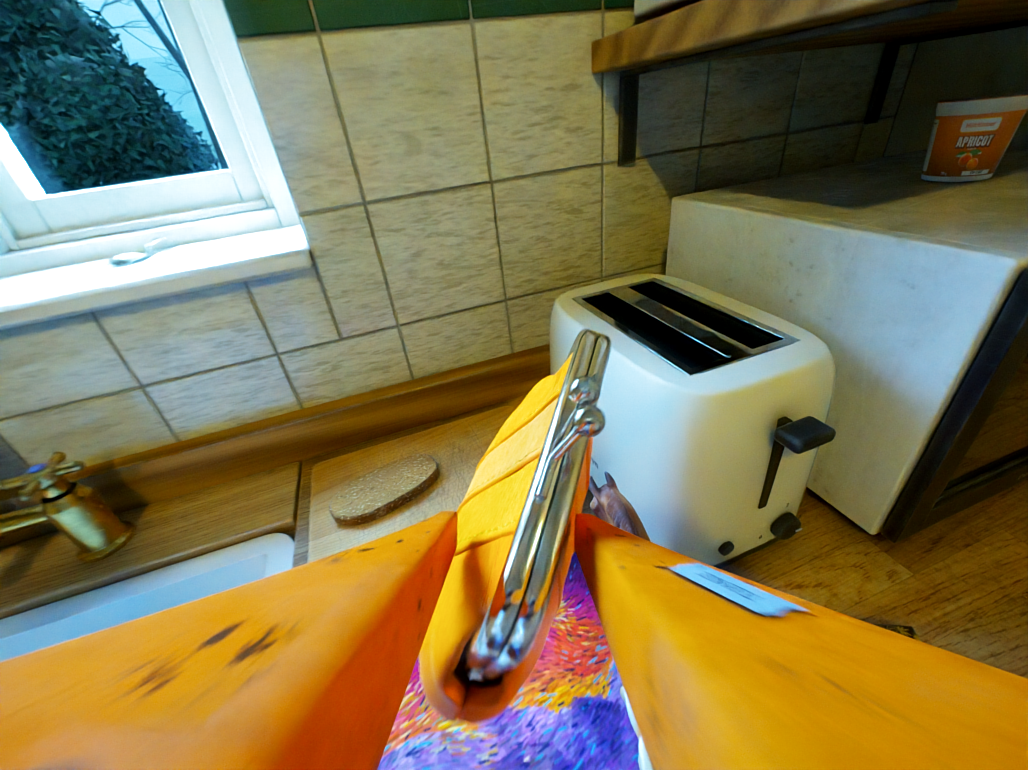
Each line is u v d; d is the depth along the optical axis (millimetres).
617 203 586
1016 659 300
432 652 89
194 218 599
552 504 76
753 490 332
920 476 327
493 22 444
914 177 447
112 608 438
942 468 315
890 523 359
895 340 314
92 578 450
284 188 593
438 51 440
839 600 348
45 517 444
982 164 393
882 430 341
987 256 255
